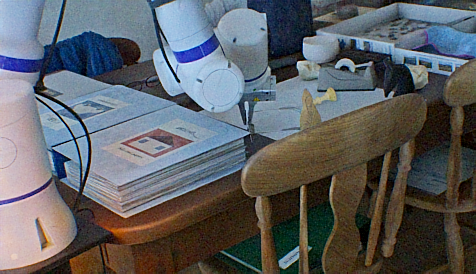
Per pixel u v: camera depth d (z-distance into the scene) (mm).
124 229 1552
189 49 1516
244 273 1961
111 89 2133
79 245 1459
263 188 1615
